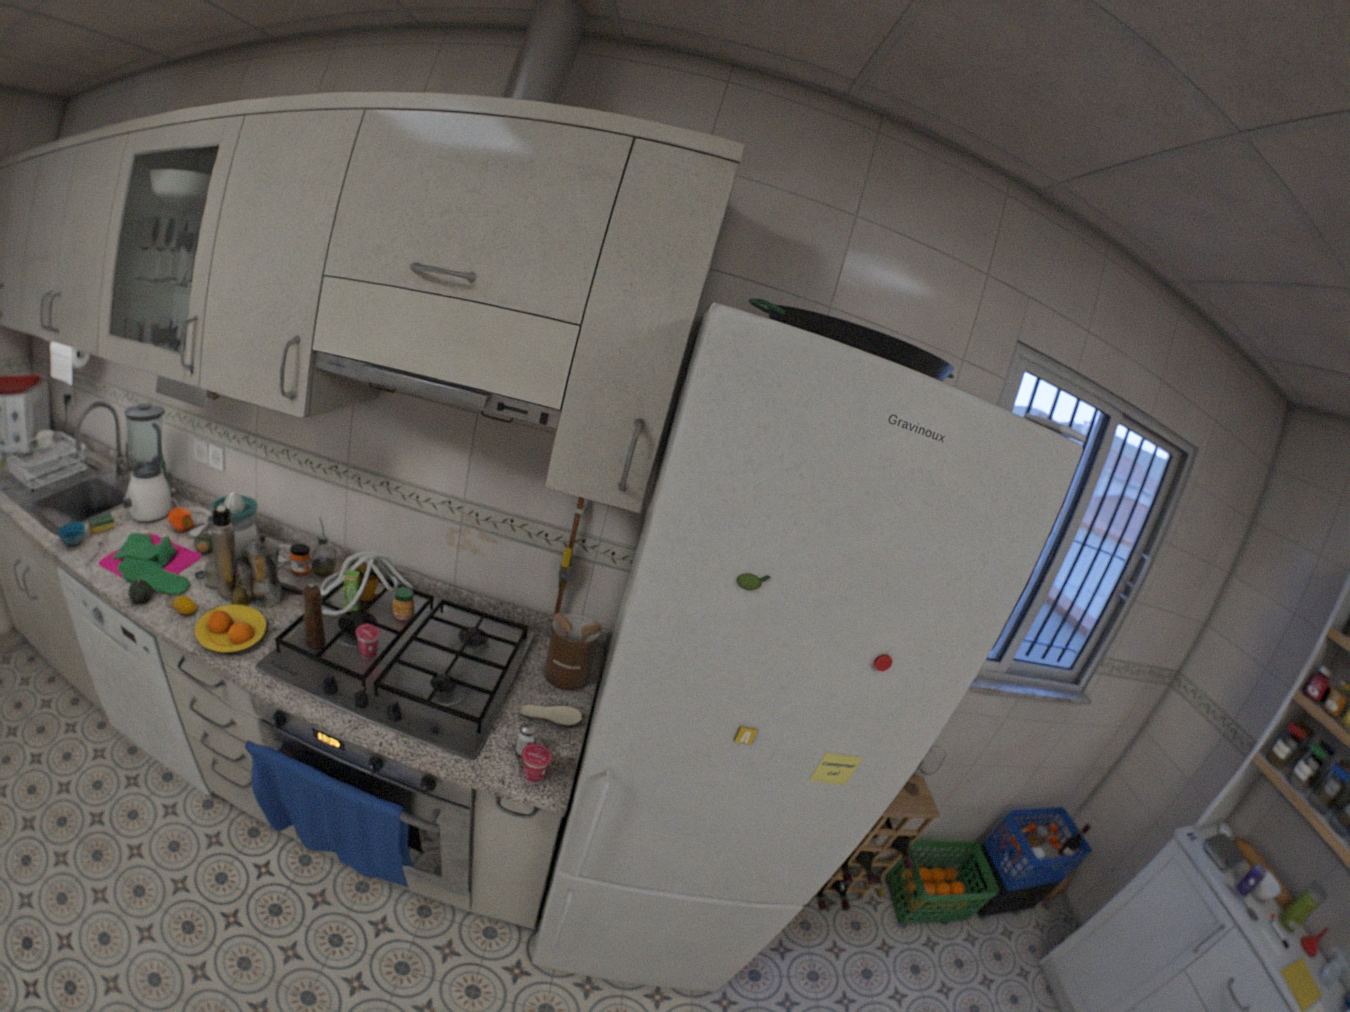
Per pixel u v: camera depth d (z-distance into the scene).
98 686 1.022
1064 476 0.643
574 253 0.880
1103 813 1.665
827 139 1.070
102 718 1.147
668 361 0.939
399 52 0.985
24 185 0.692
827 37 0.786
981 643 0.731
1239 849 0.861
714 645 0.735
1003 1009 1.096
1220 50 0.281
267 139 0.778
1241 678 1.209
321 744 0.939
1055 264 1.126
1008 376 1.247
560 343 0.934
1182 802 1.268
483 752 0.988
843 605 0.712
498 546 1.423
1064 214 1.078
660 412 0.968
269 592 1.114
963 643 0.731
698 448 0.648
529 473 1.355
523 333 0.929
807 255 1.167
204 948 0.721
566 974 1.163
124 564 0.947
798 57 0.903
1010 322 1.188
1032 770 1.702
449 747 0.960
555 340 0.933
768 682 0.755
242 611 1.046
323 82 0.998
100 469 1.268
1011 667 1.590
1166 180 0.669
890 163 1.080
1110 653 1.516
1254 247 0.631
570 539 1.365
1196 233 0.763
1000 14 0.509
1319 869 0.509
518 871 1.074
